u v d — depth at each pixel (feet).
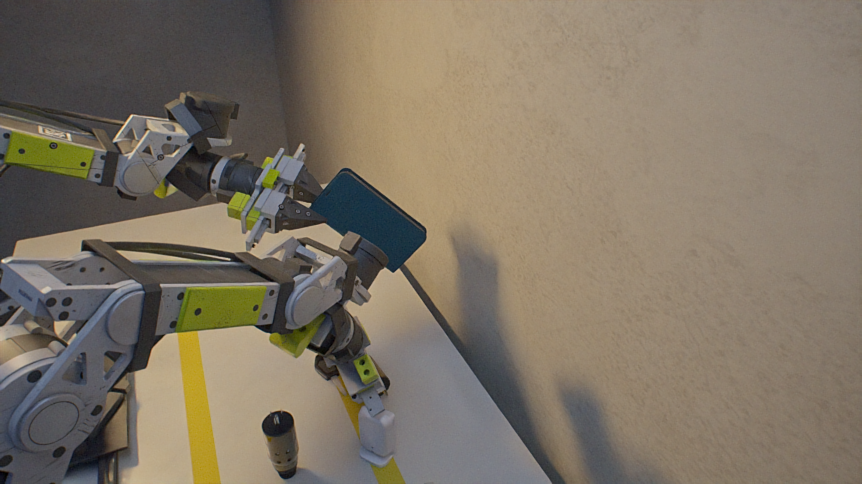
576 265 2.139
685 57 1.486
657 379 1.861
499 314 2.826
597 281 2.042
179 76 6.458
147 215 7.102
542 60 2.053
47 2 5.597
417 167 3.403
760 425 1.521
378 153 4.030
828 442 1.348
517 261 2.544
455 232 3.100
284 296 1.776
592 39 1.791
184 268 1.626
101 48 5.994
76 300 1.223
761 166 1.355
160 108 6.542
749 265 1.446
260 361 3.020
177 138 2.360
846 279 1.227
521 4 2.093
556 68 1.989
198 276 1.594
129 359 1.357
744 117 1.368
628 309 1.919
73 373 1.272
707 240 1.552
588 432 2.314
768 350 1.448
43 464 1.282
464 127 2.730
